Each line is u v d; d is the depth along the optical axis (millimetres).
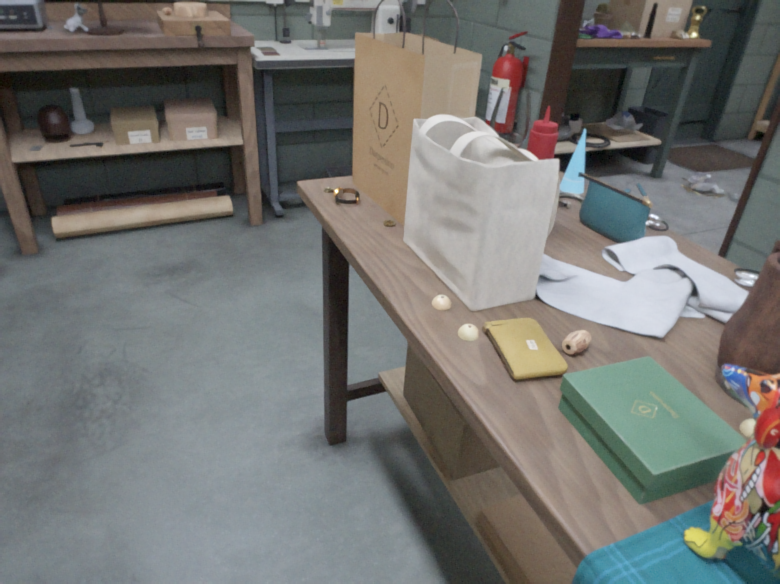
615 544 507
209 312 2124
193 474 1480
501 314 827
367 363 1913
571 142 3477
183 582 1228
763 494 438
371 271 916
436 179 816
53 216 2768
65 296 2167
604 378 633
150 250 2517
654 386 625
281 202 3052
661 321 804
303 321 2105
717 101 4457
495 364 725
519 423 636
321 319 2122
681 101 3460
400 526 1378
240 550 1301
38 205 2750
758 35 4215
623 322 811
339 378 1470
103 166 2874
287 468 1513
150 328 2019
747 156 4266
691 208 3288
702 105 4453
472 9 2998
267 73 2583
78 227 2525
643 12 3151
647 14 3168
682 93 3430
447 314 819
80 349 1897
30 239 2403
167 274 2346
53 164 2776
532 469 580
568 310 840
